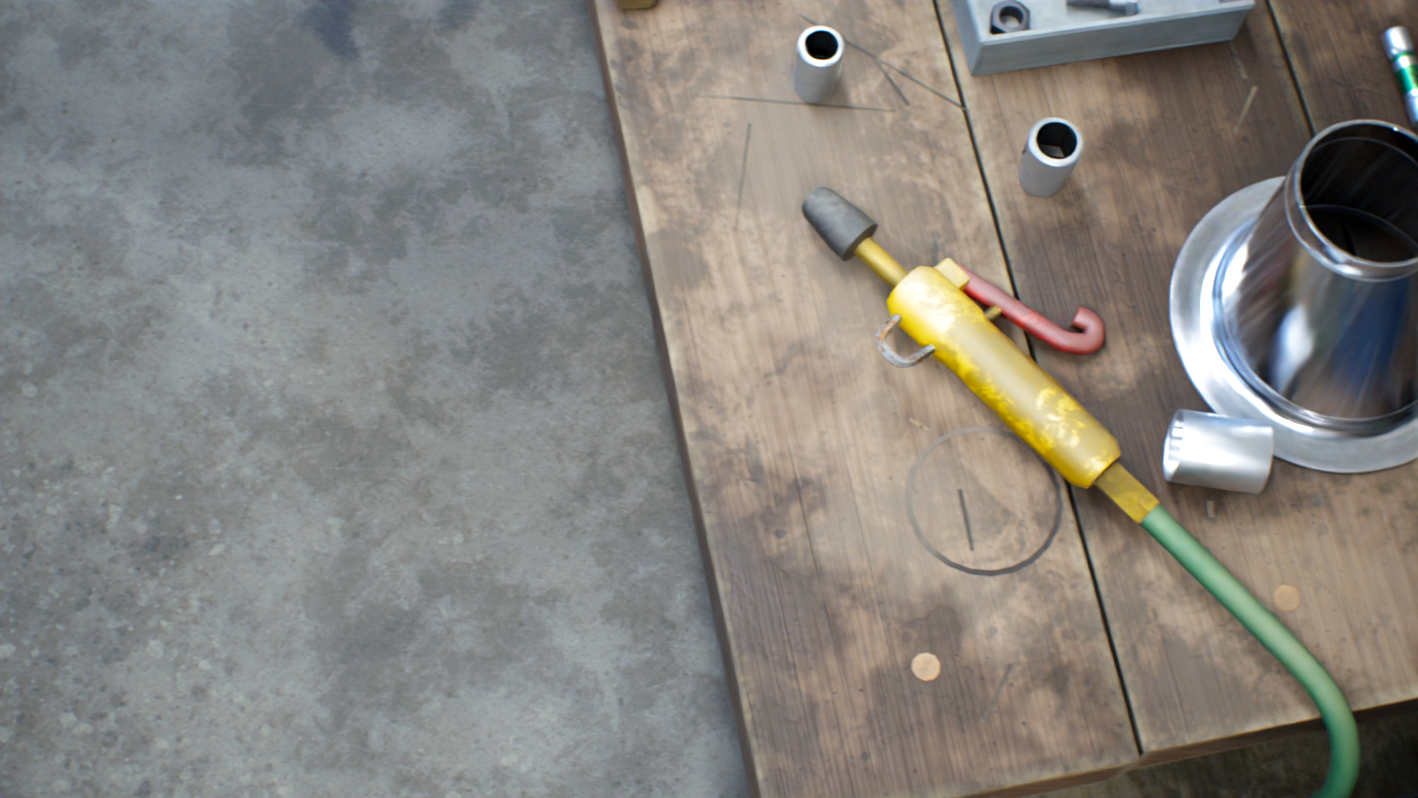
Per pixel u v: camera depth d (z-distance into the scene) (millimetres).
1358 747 917
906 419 963
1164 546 929
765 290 984
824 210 973
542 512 1880
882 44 1036
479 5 2070
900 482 952
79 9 2048
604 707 1817
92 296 1936
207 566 1846
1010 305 971
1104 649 927
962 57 1036
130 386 1905
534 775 1792
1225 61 1043
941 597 933
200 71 2028
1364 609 940
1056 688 920
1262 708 921
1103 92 1033
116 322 1928
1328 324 922
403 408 1910
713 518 941
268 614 1833
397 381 1919
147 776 1776
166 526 1858
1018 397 939
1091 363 979
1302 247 907
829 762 903
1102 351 981
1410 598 943
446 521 1872
